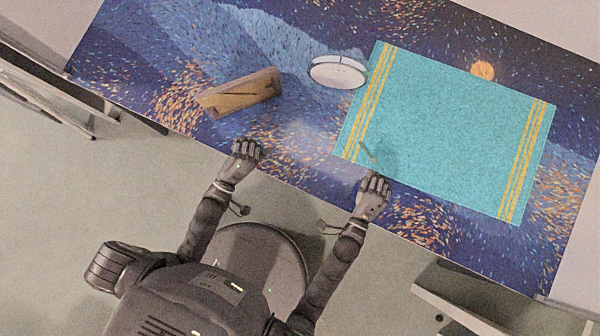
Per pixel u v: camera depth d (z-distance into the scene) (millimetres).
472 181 1050
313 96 1092
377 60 1104
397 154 1062
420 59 1104
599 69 1103
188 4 1137
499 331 950
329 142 1072
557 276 1007
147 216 1780
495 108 1082
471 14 1130
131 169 1814
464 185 1048
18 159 1822
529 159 1059
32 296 1726
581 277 925
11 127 1846
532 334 1696
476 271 1017
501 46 1114
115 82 1100
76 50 1116
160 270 768
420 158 1060
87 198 1793
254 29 1124
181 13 1133
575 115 1082
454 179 1051
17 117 1854
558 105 1087
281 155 1066
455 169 1055
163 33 1123
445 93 1089
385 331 1700
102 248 761
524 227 1035
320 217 1777
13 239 1765
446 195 1044
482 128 1073
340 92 1094
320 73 1006
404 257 1748
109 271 741
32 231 1770
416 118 1078
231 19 1129
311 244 1758
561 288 973
